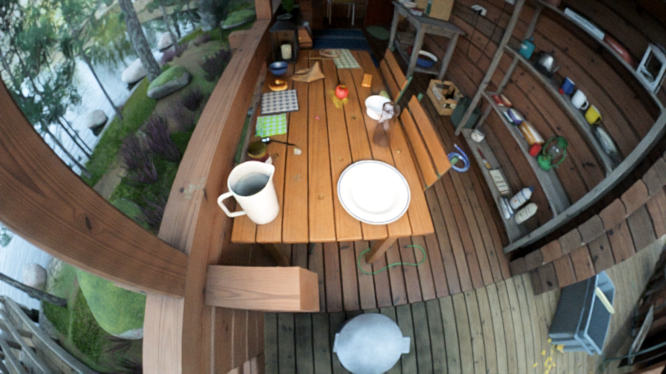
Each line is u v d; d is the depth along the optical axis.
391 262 1.319
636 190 0.340
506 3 1.122
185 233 0.484
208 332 0.466
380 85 1.140
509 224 1.324
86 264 0.172
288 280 0.538
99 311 0.819
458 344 1.009
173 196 0.540
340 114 0.986
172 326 0.358
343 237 0.670
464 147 1.900
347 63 1.266
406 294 1.219
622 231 0.473
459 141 1.941
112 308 0.859
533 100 1.169
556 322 0.906
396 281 1.251
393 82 1.097
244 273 0.541
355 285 1.239
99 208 0.211
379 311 1.164
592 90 0.637
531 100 1.189
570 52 0.721
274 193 0.627
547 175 1.024
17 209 0.077
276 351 1.008
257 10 1.309
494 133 1.689
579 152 0.821
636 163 0.383
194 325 0.410
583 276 0.711
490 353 0.930
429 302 1.168
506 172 1.557
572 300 0.884
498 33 1.350
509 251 1.324
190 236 0.481
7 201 0.063
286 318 1.120
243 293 0.511
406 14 2.105
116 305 0.886
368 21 3.475
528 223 1.293
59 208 0.141
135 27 2.422
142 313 0.978
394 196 0.748
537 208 1.209
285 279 0.539
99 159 2.324
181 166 0.598
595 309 0.737
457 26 1.902
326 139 0.895
